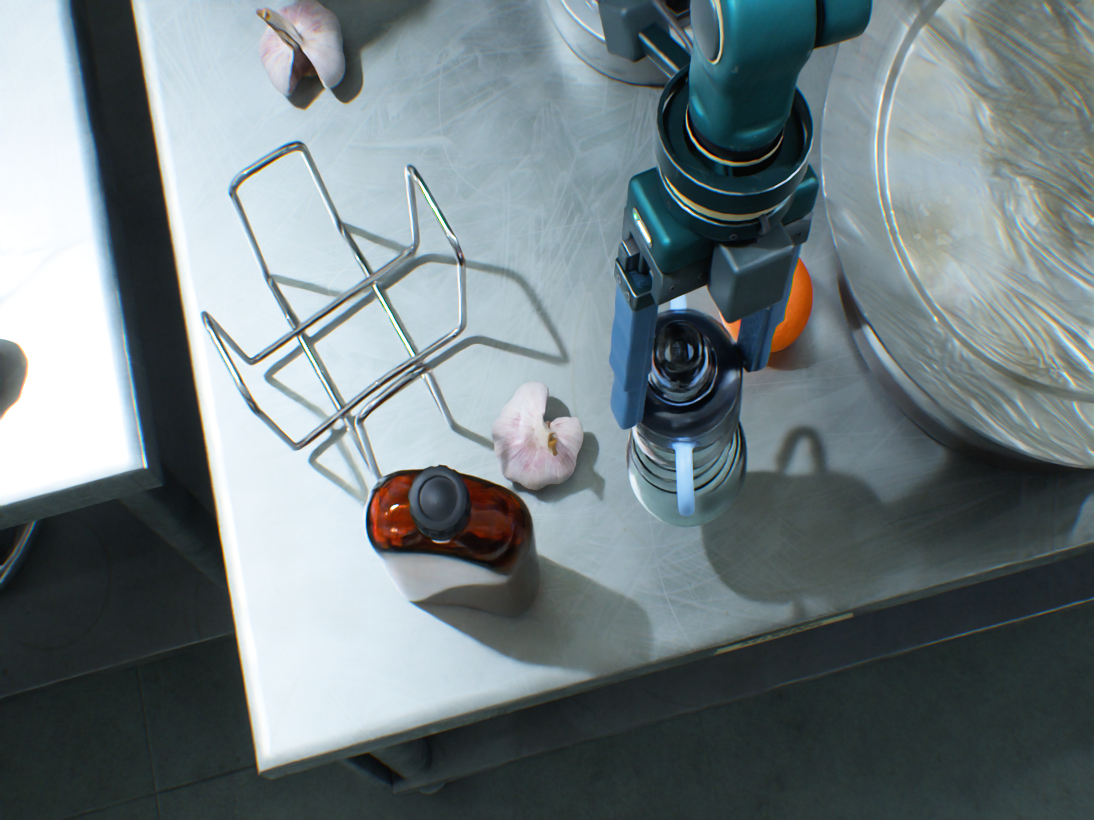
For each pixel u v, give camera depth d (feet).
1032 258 3.282
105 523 5.877
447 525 3.005
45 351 3.675
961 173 3.319
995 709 6.402
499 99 3.906
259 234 3.855
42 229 3.730
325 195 3.662
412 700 3.642
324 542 3.714
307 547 3.713
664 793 6.367
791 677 5.723
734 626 3.658
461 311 3.631
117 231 3.814
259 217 3.863
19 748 6.454
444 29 3.943
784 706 6.420
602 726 5.705
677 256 2.610
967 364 3.225
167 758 6.434
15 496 3.614
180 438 5.930
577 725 5.707
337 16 3.954
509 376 3.778
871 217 3.285
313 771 6.412
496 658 3.656
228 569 3.706
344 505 3.729
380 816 6.374
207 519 4.726
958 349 3.232
